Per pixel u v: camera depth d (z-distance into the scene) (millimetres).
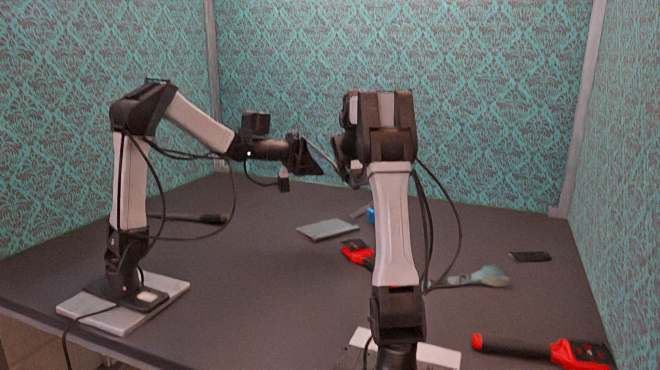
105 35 1271
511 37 1308
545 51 1282
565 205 1360
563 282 984
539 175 1387
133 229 840
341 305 893
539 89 1318
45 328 881
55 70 1140
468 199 1501
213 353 745
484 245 1175
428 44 1409
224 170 1849
